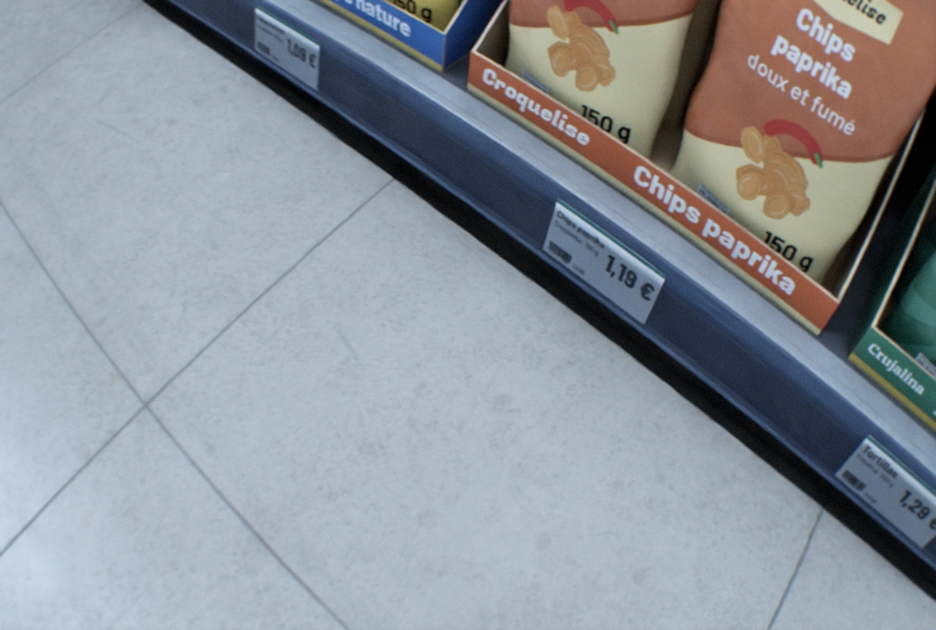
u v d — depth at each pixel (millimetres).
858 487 557
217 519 599
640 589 593
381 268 766
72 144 846
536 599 585
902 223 593
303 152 855
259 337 707
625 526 626
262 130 873
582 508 634
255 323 716
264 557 585
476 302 751
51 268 733
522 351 722
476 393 692
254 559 583
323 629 556
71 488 596
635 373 717
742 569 606
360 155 858
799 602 588
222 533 593
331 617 562
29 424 625
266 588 570
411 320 732
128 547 573
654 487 649
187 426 646
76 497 592
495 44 695
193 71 936
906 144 536
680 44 550
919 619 573
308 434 654
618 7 542
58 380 656
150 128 867
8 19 1020
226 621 550
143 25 1000
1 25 1010
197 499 607
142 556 571
